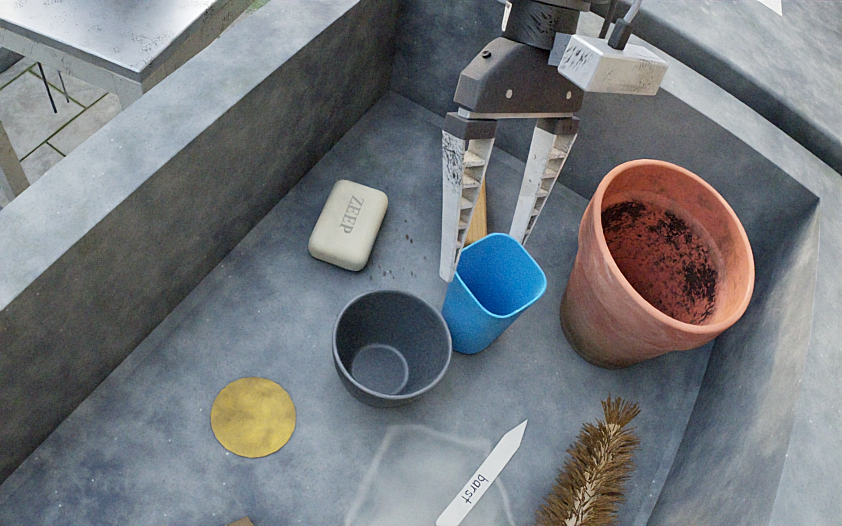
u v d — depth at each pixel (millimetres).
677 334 361
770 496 257
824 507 242
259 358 502
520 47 364
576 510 368
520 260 453
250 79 455
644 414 457
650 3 507
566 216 586
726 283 410
